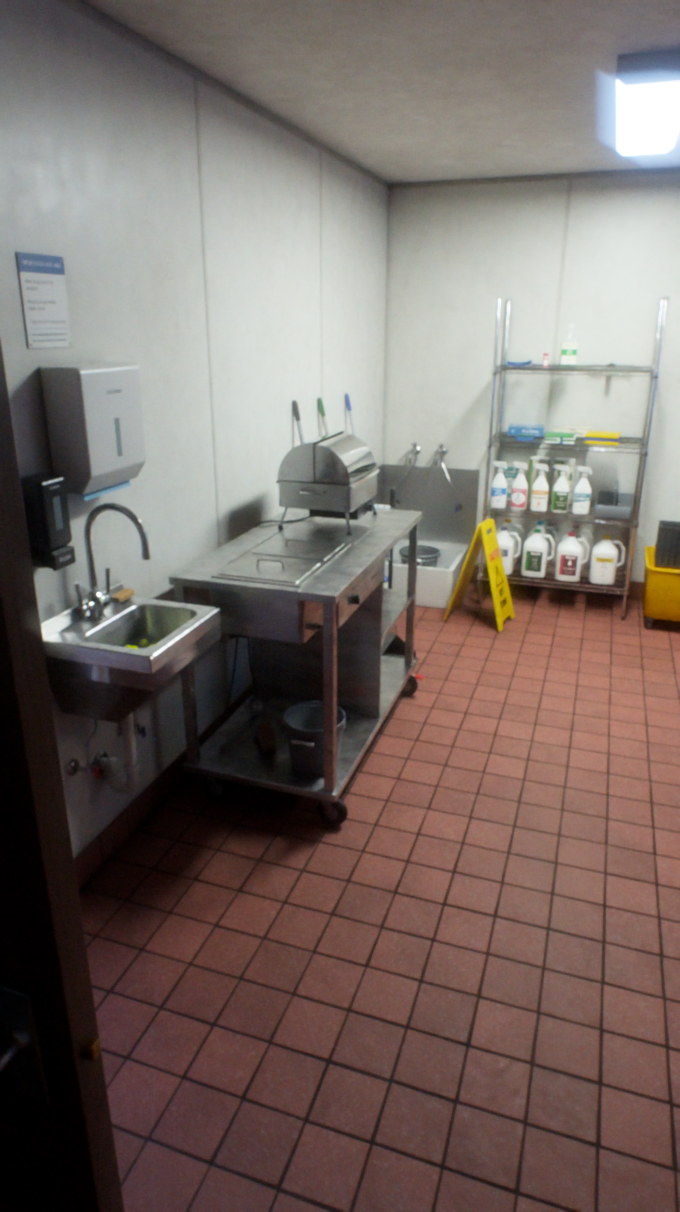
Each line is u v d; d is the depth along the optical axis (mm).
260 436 3380
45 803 686
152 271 2465
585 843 2672
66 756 2327
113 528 2424
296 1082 1833
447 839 2696
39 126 1929
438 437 5127
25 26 1847
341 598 2471
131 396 2210
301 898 2420
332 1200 1584
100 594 2278
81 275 2144
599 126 3329
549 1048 1916
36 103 1910
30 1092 814
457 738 3348
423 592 4857
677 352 4499
